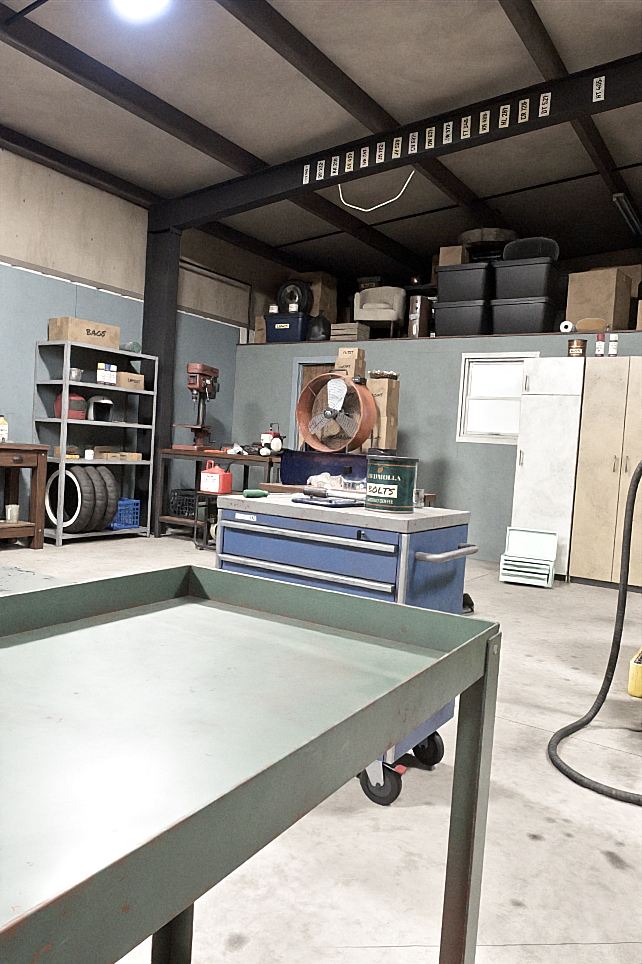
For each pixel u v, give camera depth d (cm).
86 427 682.0
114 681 63.8
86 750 49.6
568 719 279.4
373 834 187.2
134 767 47.5
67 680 63.2
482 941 148.1
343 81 519.5
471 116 535.2
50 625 80.4
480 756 74.1
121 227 709.9
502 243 729.6
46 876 35.3
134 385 683.2
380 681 68.4
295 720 57.5
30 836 38.6
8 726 52.7
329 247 903.0
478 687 78.3
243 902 156.1
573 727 264.9
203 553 625.8
